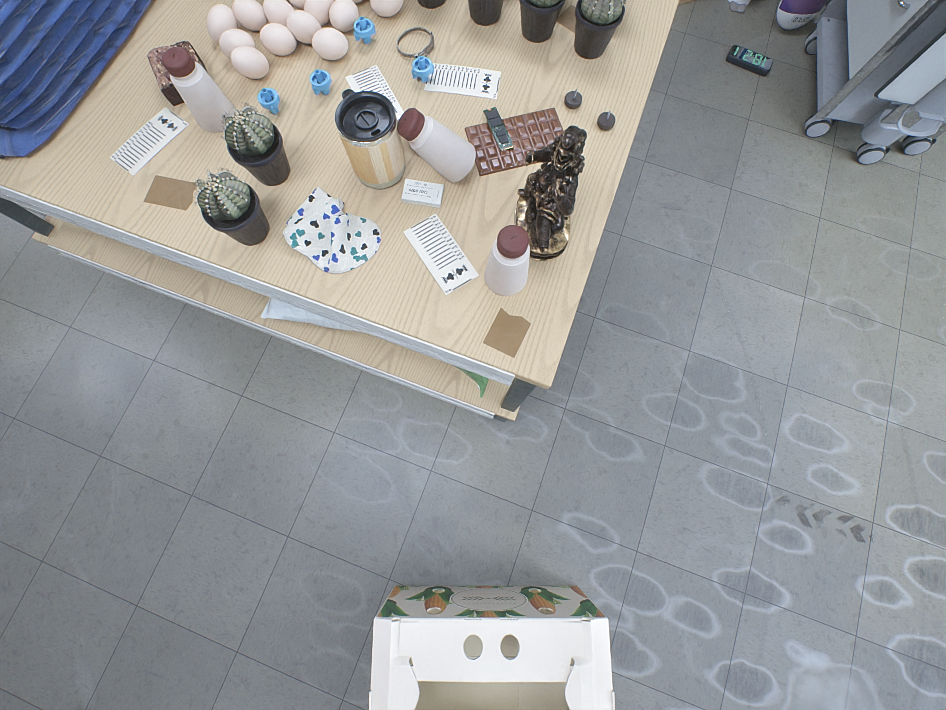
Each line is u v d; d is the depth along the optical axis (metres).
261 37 0.694
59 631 1.151
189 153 0.677
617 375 1.326
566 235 0.620
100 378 1.321
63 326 1.361
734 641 1.149
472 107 0.699
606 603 1.172
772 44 1.642
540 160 0.560
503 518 1.225
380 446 1.273
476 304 0.616
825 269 1.413
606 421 1.291
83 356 1.337
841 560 1.198
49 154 0.677
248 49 0.670
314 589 1.179
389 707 0.876
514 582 1.184
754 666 1.134
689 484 1.248
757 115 1.561
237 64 0.671
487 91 0.705
